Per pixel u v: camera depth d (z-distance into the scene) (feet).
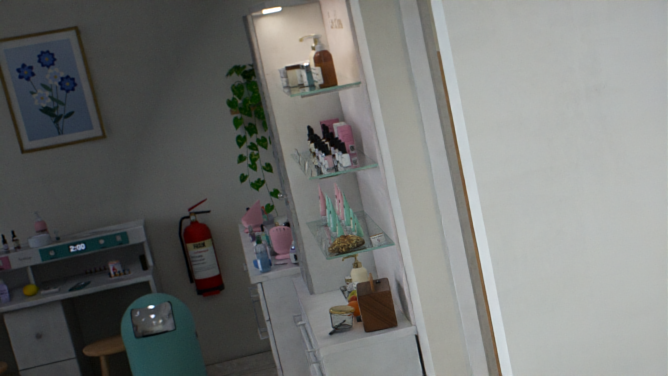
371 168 13.212
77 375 21.090
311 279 15.643
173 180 22.457
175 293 22.847
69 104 21.682
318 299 15.401
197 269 22.373
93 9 21.538
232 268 23.054
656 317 8.916
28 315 20.683
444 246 12.646
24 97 21.456
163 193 22.451
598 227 8.659
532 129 8.390
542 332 8.690
